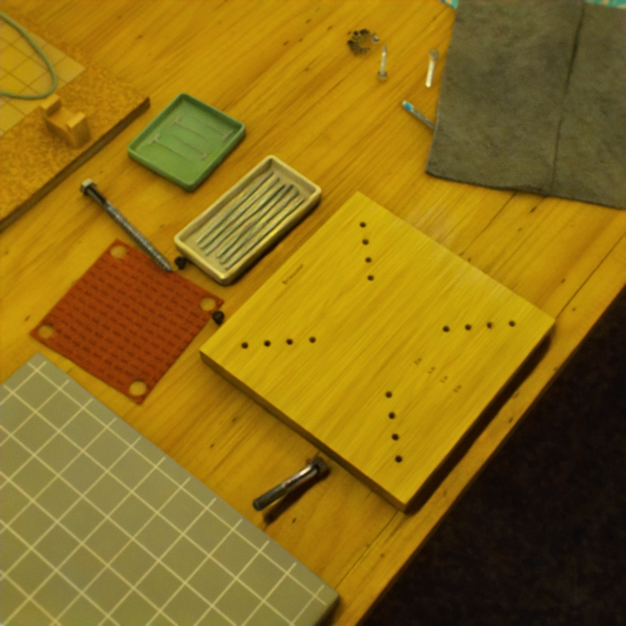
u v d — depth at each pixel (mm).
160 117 981
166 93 1011
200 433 834
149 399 848
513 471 1618
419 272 889
